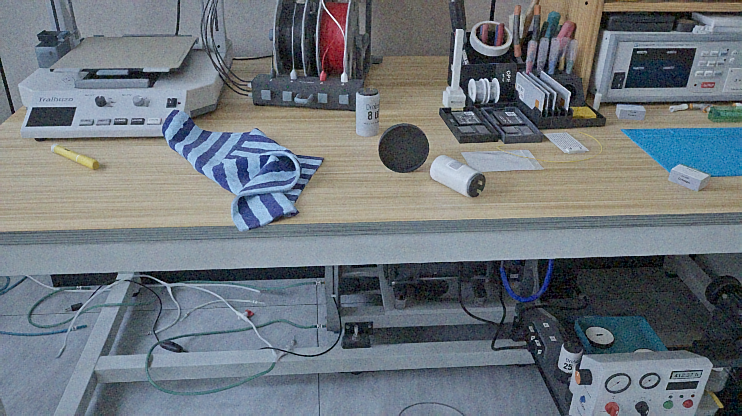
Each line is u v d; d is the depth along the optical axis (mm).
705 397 1506
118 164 1103
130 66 1266
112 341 1732
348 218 952
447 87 1382
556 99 1260
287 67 1436
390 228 953
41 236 912
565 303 1689
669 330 1902
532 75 1361
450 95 1365
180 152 1125
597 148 1201
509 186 1055
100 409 1593
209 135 1213
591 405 1233
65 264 948
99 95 1226
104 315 1769
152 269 965
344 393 1655
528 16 1457
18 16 1641
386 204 992
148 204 979
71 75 1311
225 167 1040
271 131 1248
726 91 1413
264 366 1626
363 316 1679
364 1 1694
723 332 1543
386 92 1468
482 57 1456
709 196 1035
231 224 930
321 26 1356
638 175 1101
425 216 961
